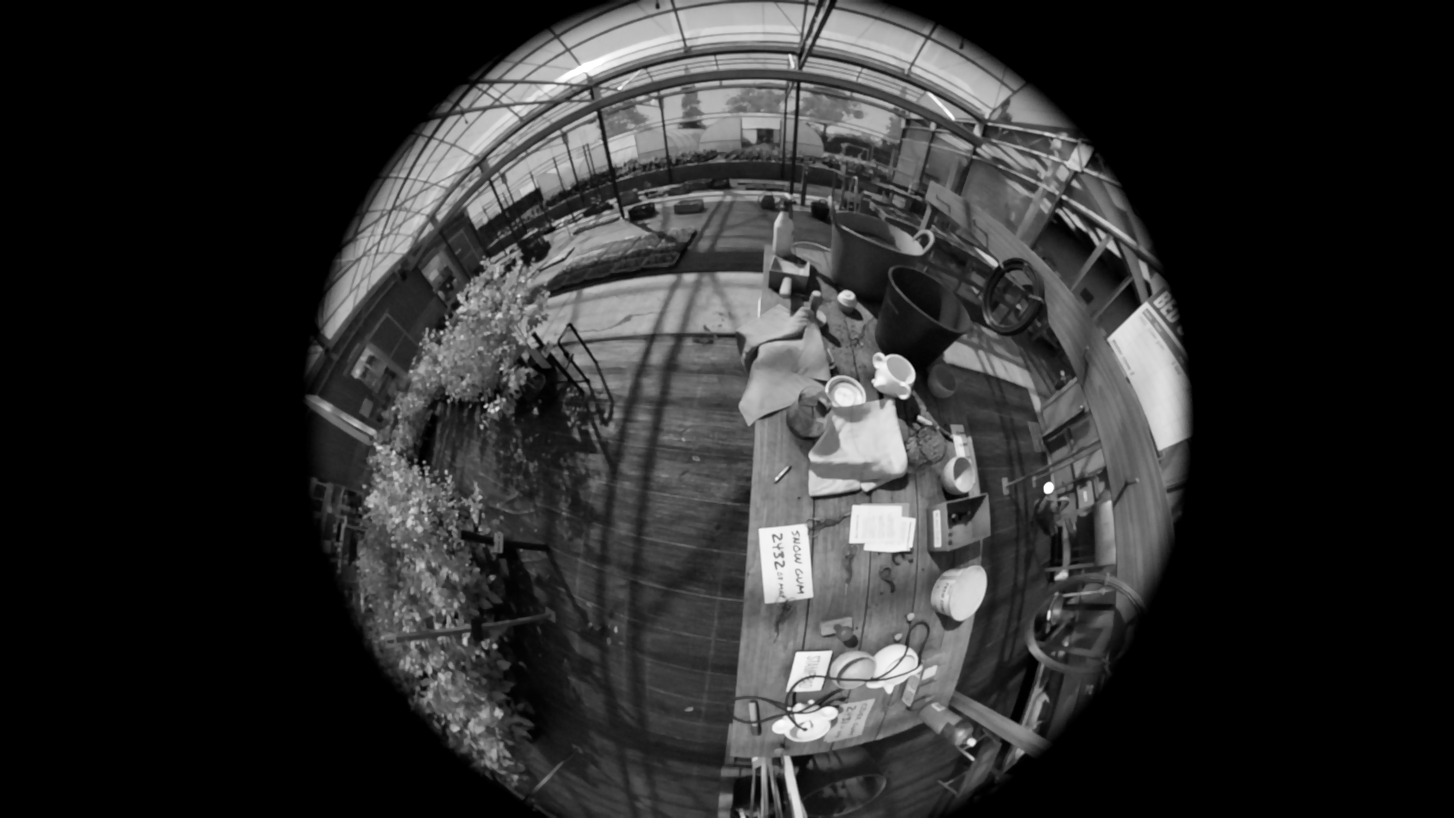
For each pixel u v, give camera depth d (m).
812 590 0.405
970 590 0.293
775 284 0.732
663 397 1.527
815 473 0.485
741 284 1.997
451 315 2.795
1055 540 0.866
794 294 0.735
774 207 3.002
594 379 1.601
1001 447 1.347
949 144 1.666
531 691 0.498
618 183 4.189
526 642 0.739
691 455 1.373
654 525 1.212
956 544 0.388
